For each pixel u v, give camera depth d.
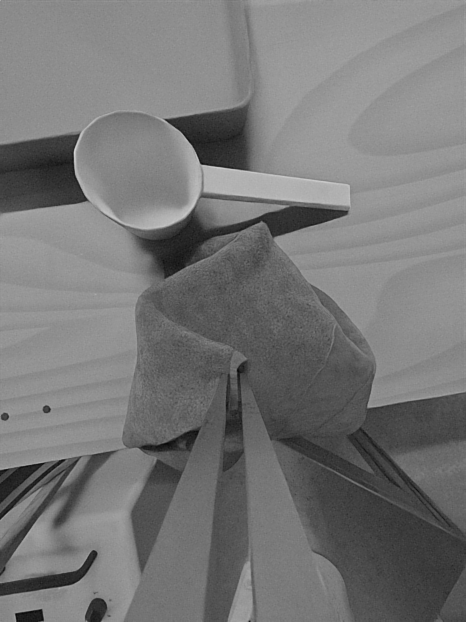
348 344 0.131
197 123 0.145
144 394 0.129
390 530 0.294
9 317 0.178
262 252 0.135
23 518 0.362
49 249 0.176
